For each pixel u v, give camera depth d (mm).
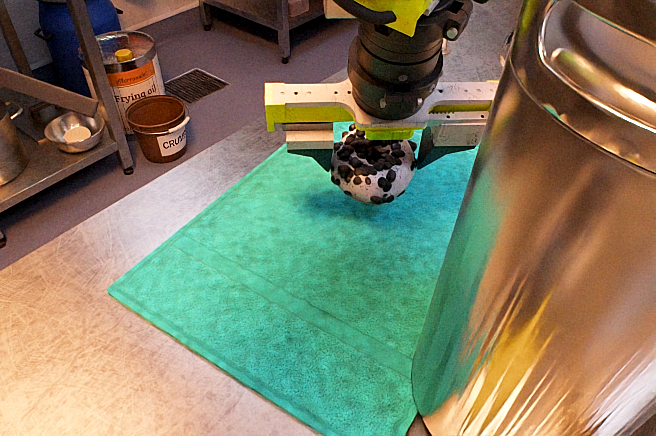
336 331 401
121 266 450
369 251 463
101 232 480
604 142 157
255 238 472
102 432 344
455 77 703
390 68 332
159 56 2648
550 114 172
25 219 1770
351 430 345
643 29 135
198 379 374
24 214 1788
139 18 2587
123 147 1868
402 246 468
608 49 161
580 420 242
